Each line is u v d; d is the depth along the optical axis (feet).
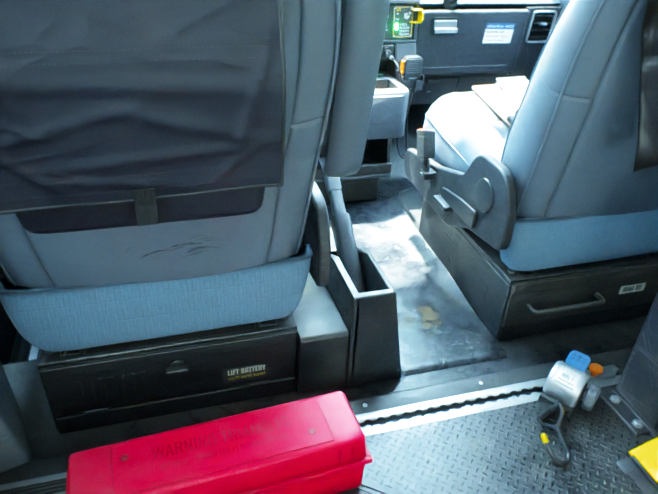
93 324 3.118
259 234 3.065
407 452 3.288
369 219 5.680
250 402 3.722
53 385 3.242
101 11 1.853
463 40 5.944
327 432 2.871
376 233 5.507
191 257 3.040
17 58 1.822
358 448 2.880
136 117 2.013
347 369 3.776
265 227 3.043
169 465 2.672
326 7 2.314
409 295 4.734
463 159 4.332
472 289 4.590
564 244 3.986
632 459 3.267
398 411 3.535
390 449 3.301
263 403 3.720
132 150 2.103
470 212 4.049
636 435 3.452
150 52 1.921
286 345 3.570
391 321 3.636
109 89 1.929
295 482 2.806
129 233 2.806
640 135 3.058
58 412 3.354
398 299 4.684
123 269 2.983
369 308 3.525
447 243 4.918
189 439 2.799
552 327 4.410
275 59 2.038
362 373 3.818
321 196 3.261
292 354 3.625
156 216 2.290
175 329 3.292
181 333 3.342
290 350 3.602
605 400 3.675
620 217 4.026
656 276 4.426
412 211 5.985
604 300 4.250
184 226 2.863
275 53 2.031
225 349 3.428
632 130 3.403
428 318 4.486
